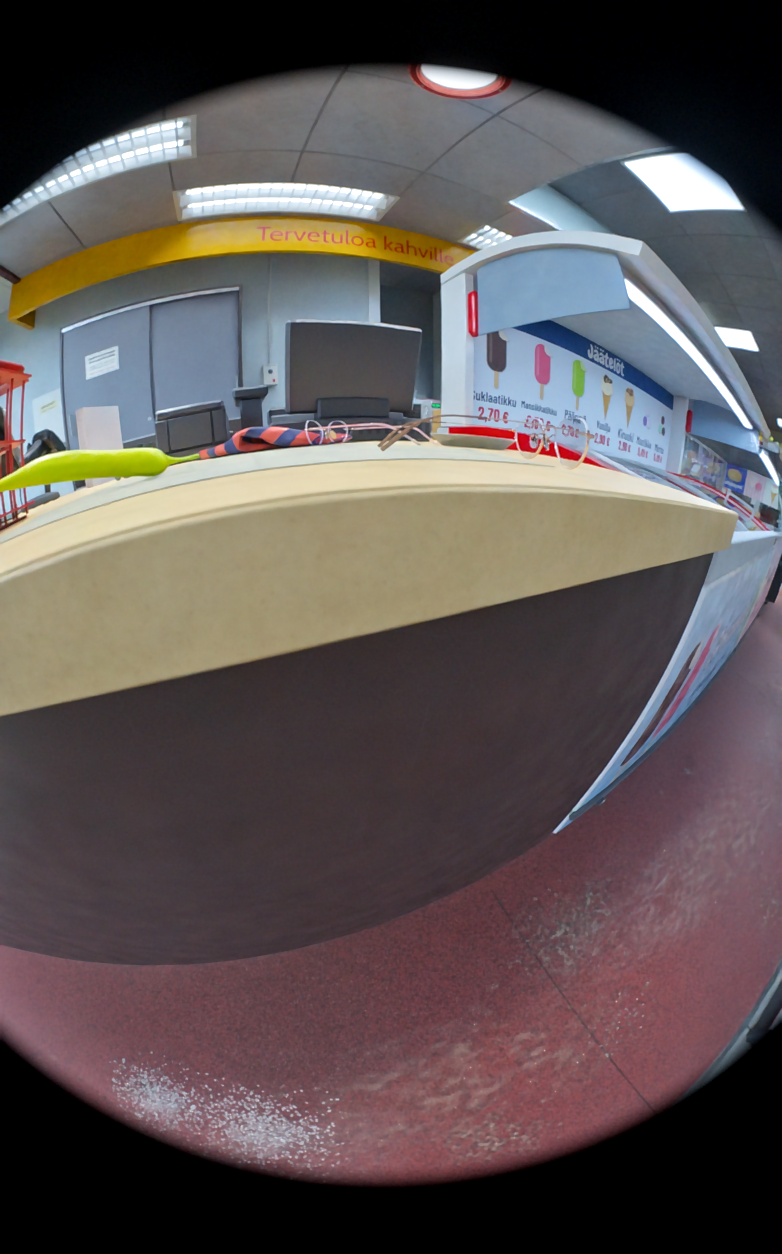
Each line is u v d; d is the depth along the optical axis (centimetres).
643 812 76.3
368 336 51.3
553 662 19.3
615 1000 30.8
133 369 113.0
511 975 45.0
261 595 8.3
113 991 29.2
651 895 52.7
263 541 7.7
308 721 13.7
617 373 85.2
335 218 99.3
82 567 5.9
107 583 6.4
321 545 8.3
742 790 68.9
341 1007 40.8
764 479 130.4
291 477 10.6
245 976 44.7
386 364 57.0
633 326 52.4
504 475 11.6
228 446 41.9
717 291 81.0
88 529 6.9
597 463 42.9
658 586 21.9
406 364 58.1
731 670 128.4
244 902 22.7
